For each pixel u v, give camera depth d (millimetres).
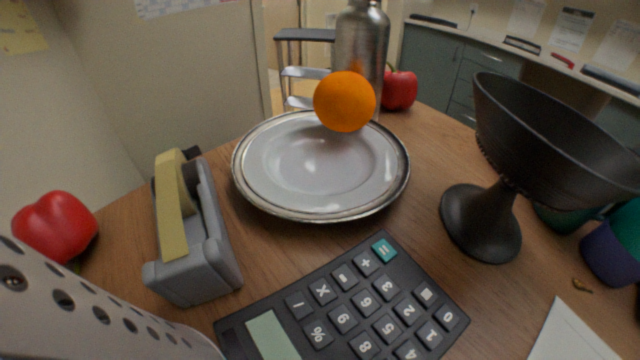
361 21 210
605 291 115
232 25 726
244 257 172
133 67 567
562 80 922
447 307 119
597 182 59
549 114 138
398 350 103
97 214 192
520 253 163
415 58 1434
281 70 1385
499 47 906
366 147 259
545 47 909
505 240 165
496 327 118
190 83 763
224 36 736
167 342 69
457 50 1147
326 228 195
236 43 788
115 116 609
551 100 134
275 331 115
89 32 401
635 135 509
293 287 138
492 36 1170
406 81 319
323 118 241
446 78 1323
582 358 83
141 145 748
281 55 1309
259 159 232
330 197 194
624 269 103
